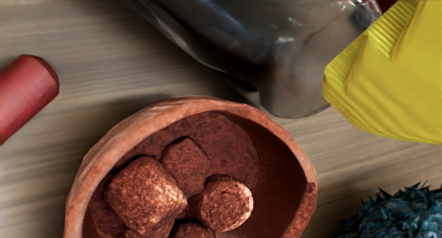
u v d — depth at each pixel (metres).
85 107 0.170
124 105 0.176
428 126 0.052
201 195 0.165
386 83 0.052
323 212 0.212
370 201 0.186
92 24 0.172
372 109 0.057
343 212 0.217
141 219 0.148
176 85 0.185
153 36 0.182
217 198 0.164
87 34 0.171
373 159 0.226
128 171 0.149
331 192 0.215
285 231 0.172
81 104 0.169
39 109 0.153
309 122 0.211
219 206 0.165
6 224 0.157
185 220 0.175
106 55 0.174
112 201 0.149
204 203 0.164
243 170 0.173
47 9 0.166
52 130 0.165
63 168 0.166
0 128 0.145
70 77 0.168
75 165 0.167
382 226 0.178
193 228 0.168
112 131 0.147
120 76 0.176
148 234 0.153
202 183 0.161
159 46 0.183
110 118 0.174
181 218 0.173
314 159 0.212
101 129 0.172
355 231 0.184
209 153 0.167
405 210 0.180
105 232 0.165
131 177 0.148
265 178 0.174
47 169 0.163
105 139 0.147
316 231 0.210
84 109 0.170
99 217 0.160
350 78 0.056
